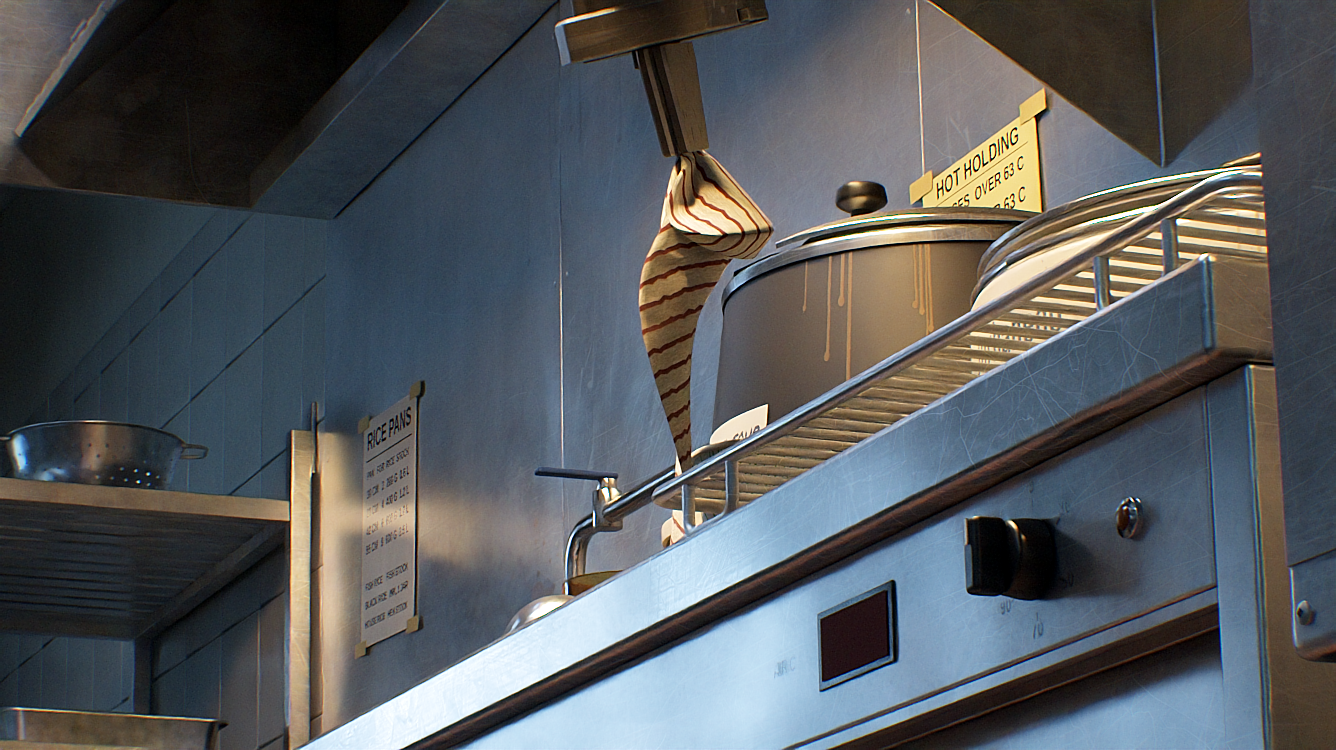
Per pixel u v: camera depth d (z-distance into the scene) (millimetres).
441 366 4369
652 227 3757
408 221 4545
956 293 2329
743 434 2377
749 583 1599
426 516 4373
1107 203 1993
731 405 2406
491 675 1903
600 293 3882
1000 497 1410
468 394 4265
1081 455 1352
